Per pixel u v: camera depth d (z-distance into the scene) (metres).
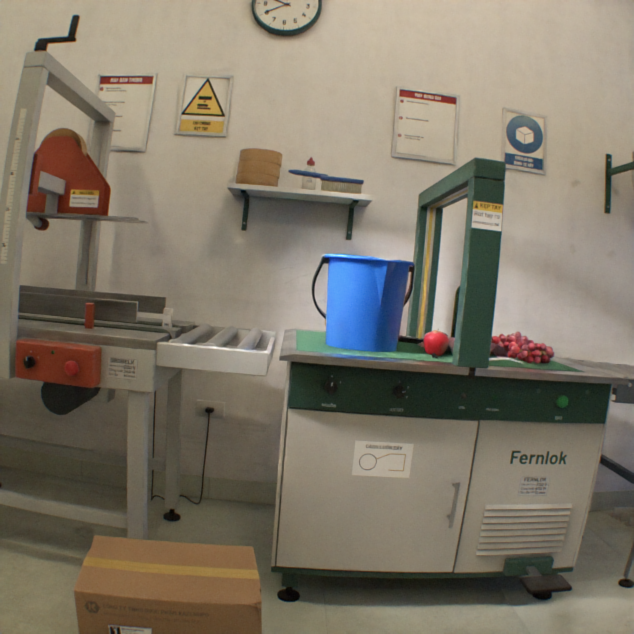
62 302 1.597
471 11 2.273
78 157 1.716
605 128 2.336
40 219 1.737
